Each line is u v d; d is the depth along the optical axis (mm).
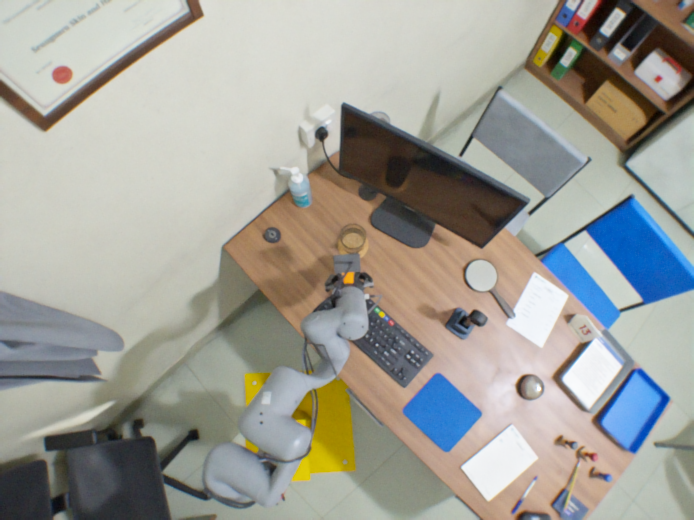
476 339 1137
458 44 1357
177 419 1745
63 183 579
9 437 1012
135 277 972
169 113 658
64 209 620
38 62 406
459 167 837
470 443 1050
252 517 1619
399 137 861
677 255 1103
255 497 638
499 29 1530
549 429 1057
